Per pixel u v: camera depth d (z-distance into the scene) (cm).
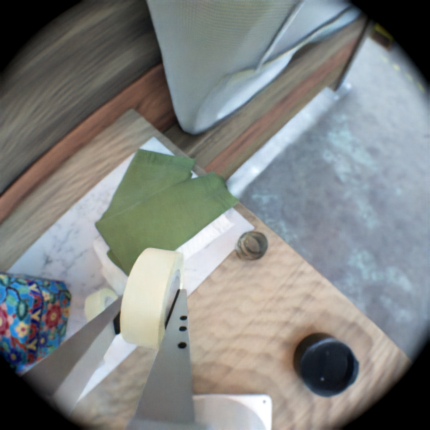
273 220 118.0
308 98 115.4
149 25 28.7
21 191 32.0
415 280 104.4
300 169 126.1
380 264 108.2
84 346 7.9
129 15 25.5
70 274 29.2
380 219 115.2
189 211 28.6
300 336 25.8
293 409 23.3
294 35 21.1
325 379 22.2
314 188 122.3
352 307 26.4
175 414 5.4
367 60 151.8
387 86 143.3
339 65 114.1
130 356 26.0
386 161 125.4
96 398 24.5
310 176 124.5
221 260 28.9
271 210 119.7
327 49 84.0
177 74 28.7
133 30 27.6
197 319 27.0
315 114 137.1
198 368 25.3
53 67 23.6
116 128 36.1
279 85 76.3
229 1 14.7
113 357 25.9
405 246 110.0
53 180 33.9
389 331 98.1
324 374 22.2
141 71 33.7
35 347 21.2
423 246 109.3
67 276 29.2
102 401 24.4
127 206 29.2
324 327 26.0
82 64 26.1
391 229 113.2
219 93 31.5
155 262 11.2
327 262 110.2
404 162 124.7
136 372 25.4
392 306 101.6
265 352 25.5
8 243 31.1
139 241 25.9
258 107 76.9
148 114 41.8
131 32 27.6
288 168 126.6
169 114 46.3
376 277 106.5
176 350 7.9
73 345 7.9
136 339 10.3
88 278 29.0
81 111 31.0
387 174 122.8
